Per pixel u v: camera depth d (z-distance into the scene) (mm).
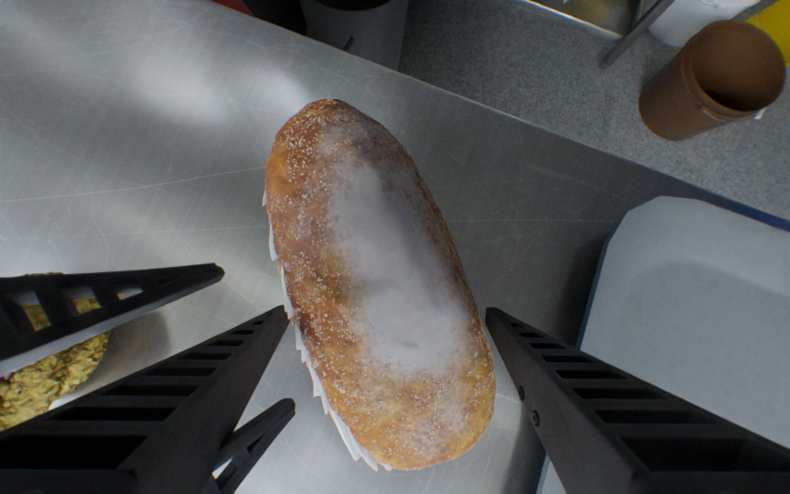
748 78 1033
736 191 1126
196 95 178
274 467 156
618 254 159
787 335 173
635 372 167
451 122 183
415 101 184
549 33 1170
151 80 178
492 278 173
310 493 155
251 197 172
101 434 60
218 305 165
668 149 1134
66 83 176
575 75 1153
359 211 103
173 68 179
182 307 164
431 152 180
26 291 69
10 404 123
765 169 1141
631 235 161
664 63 1176
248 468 80
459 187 178
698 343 171
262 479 155
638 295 172
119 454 61
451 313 108
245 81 180
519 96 1133
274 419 86
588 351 152
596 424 64
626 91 1155
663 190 184
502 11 1172
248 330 108
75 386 149
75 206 167
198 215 170
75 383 148
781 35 1077
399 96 184
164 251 167
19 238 164
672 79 998
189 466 67
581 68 1158
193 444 68
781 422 167
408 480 158
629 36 1018
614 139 1129
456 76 1131
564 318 172
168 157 173
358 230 103
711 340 171
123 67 178
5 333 65
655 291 173
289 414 89
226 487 76
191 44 182
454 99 185
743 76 1043
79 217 167
